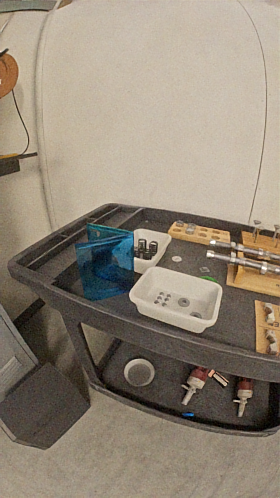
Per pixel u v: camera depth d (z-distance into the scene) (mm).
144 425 744
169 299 490
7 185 951
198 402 707
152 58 592
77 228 786
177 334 327
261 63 425
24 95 813
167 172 853
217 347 298
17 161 960
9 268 495
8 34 373
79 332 513
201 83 590
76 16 481
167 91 661
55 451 565
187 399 702
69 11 440
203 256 673
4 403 505
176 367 876
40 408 528
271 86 471
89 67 698
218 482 385
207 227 850
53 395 585
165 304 468
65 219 1272
